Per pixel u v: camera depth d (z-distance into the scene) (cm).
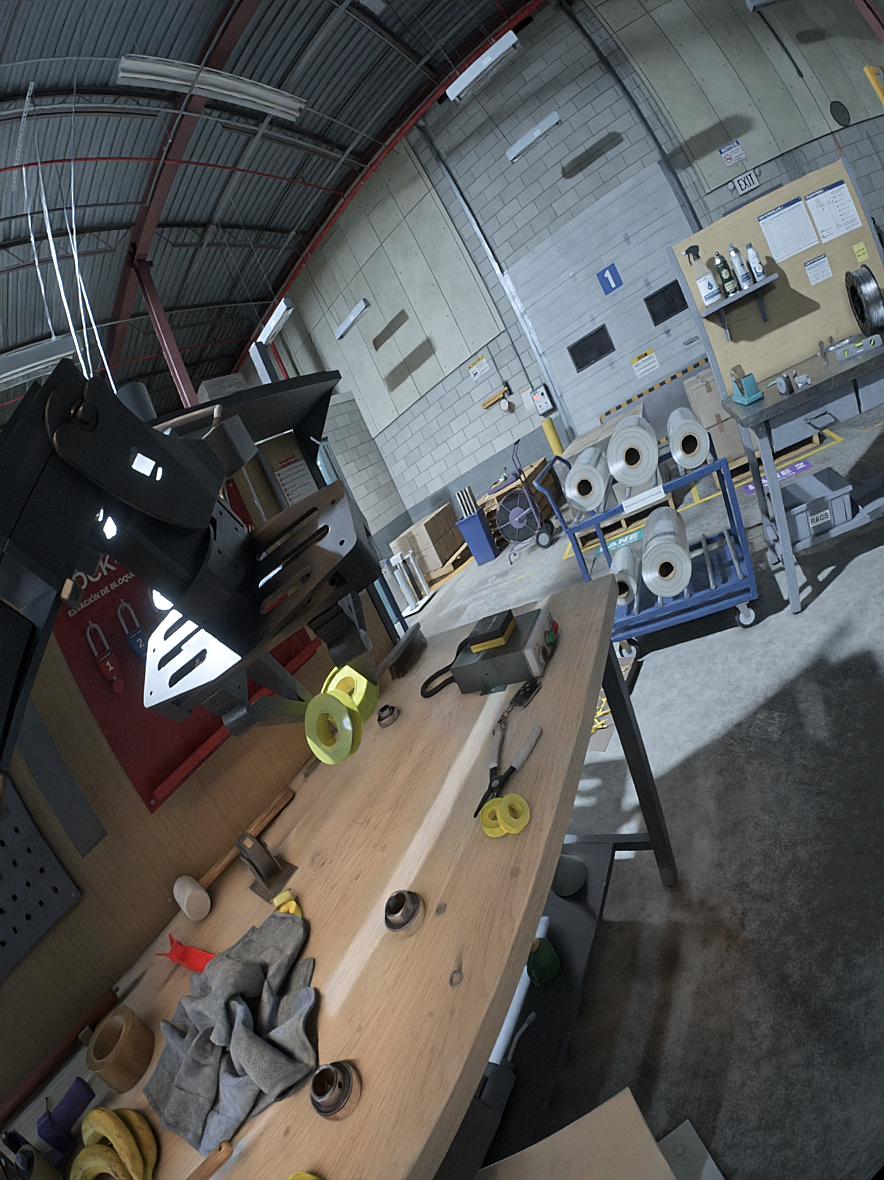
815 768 90.9
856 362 97.5
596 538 382.6
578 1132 23.9
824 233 110.1
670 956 81.2
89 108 195.6
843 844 67.4
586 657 65.3
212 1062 27.9
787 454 261.7
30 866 42.0
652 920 93.3
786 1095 33.3
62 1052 29.6
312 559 17.6
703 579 187.7
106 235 379.5
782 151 280.4
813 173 100.4
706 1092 47.0
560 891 98.3
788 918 66.1
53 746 49.5
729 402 161.3
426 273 607.3
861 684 95.8
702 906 86.6
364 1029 30.0
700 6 234.7
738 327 154.1
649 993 76.4
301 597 16.8
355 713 24.7
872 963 39.4
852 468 185.8
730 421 285.6
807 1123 23.8
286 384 86.8
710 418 294.3
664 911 93.2
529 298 542.6
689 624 195.1
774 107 257.0
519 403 622.0
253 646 16.8
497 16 367.5
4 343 360.2
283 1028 30.4
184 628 19.5
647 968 82.6
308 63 346.4
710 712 141.7
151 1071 29.3
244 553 19.2
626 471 178.0
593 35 333.0
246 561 19.1
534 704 63.3
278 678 25.0
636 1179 16.6
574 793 47.5
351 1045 28.8
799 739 102.9
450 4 333.4
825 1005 42.4
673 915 90.4
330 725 101.2
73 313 440.2
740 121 294.1
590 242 467.5
